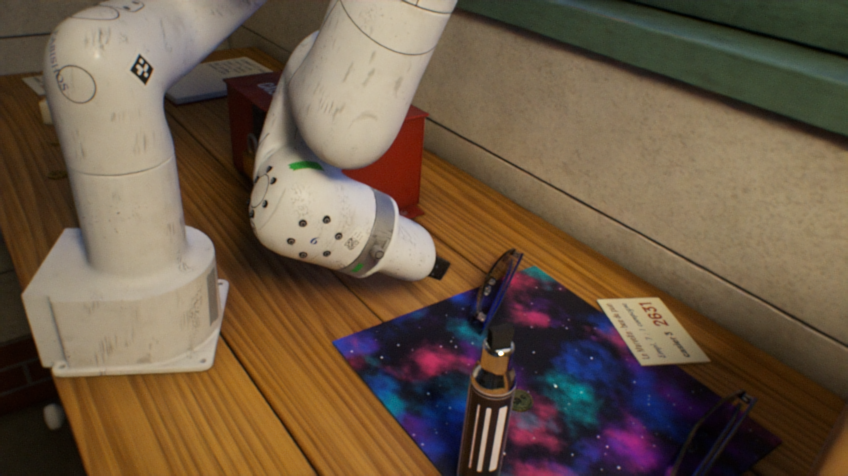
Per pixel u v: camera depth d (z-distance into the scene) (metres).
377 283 0.685
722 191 0.625
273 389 0.545
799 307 0.593
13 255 0.689
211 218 0.779
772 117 0.569
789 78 0.537
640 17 0.668
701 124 0.624
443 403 0.538
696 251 0.665
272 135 0.539
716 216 0.637
